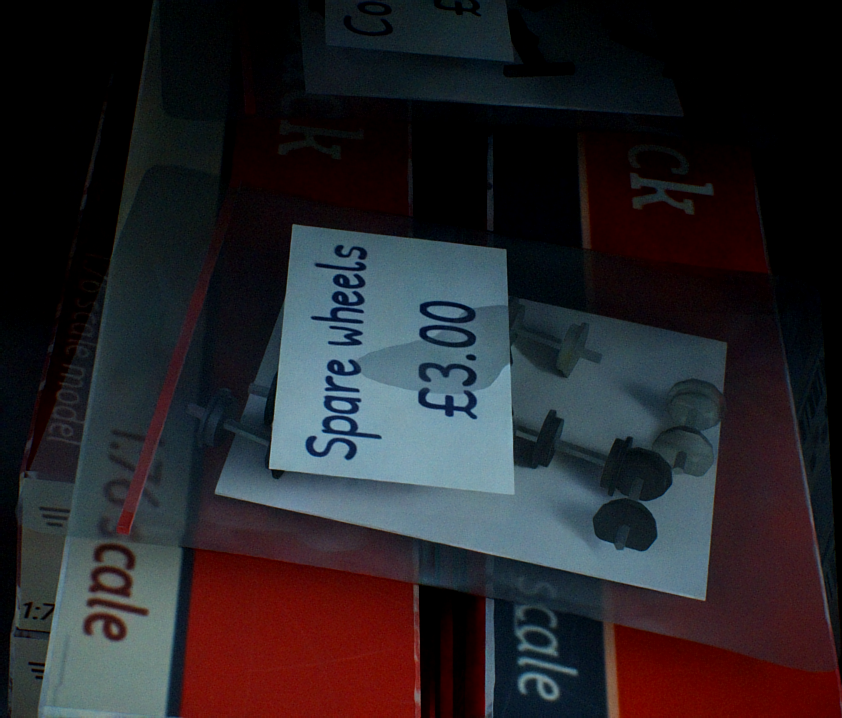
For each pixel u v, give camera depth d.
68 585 0.337
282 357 0.357
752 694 0.341
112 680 0.323
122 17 0.654
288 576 0.346
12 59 0.664
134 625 0.333
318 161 0.439
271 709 0.324
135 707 0.320
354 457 0.341
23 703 0.443
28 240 0.600
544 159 0.451
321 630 0.339
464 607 0.379
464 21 0.451
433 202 0.644
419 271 0.381
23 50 0.662
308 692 0.328
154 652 0.329
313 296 0.371
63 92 0.659
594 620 0.348
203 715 0.321
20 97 0.654
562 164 0.450
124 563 0.343
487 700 0.332
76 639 0.329
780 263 0.670
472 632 0.362
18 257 0.593
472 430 0.350
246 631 0.336
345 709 0.327
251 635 0.335
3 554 0.506
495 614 0.346
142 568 0.342
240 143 0.439
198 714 0.321
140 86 0.450
